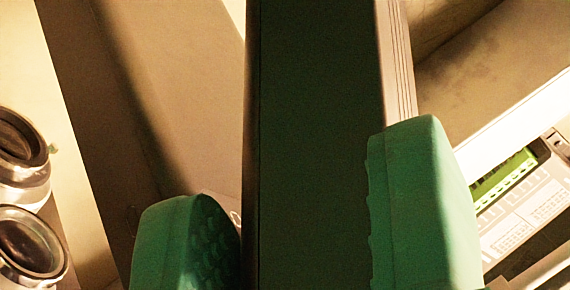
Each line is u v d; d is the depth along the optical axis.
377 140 0.149
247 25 0.186
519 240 0.534
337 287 0.148
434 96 0.423
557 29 0.407
